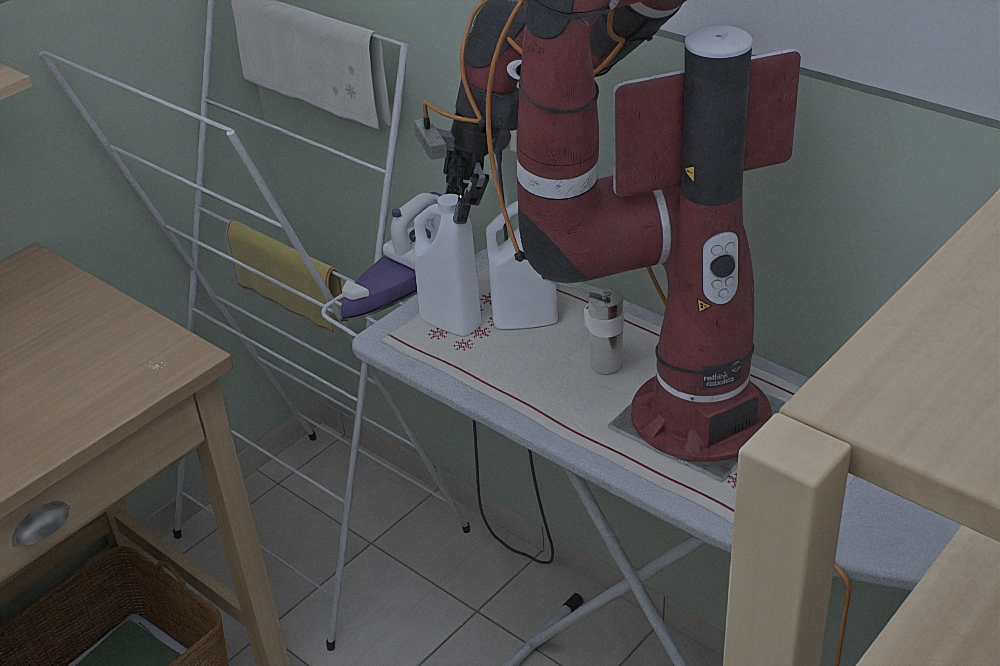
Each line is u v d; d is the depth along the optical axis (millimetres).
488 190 2371
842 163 1808
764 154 1663
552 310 2088
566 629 2695
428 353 2064
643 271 2198
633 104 1559
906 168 1741
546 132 1538
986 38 1571
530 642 2638
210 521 3028
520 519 2875
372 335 2116
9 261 2377
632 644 2652
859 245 1860
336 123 2591
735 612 547
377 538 2951
